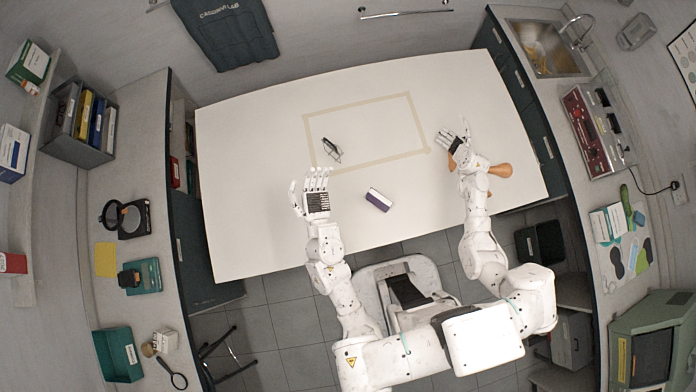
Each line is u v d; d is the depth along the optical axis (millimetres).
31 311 615
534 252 1646
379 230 1142
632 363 749
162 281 1041
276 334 1804
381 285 1341
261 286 1868
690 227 776
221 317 1823
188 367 971
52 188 887
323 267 773
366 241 1134
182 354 982
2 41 426
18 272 504
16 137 561
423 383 1729
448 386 1720
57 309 772
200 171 1195
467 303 1836
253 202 1166
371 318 839
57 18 625
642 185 1091
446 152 1204
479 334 405
